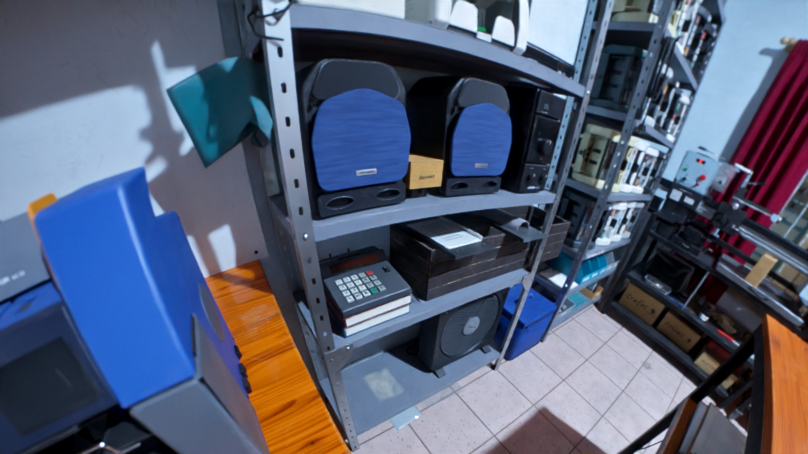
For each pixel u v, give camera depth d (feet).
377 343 4.313
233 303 1.902
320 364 3.817
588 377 4.943
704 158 3.418
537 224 3.933
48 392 0.400
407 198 2.007
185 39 0.987
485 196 2.221
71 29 0.610
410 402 3.859
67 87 0.764
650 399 4.611
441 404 4.405
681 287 5.103
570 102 2.981
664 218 4.291
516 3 1.237
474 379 4.789
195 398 0.641
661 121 2.967
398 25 0.978
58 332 0.396
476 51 1.252
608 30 2.202
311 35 1.078
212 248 2.037
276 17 0.720
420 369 4.277
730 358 1.941
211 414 0.705
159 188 1.489
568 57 2.525
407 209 1.853
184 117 1.028
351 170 1.487
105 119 1.001
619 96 2.474
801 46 1.777
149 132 1.221
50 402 0.406
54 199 0.424
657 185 4.242
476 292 3.028
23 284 0.443
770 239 3.045
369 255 2.576
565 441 3.998
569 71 1.777
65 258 0.375
